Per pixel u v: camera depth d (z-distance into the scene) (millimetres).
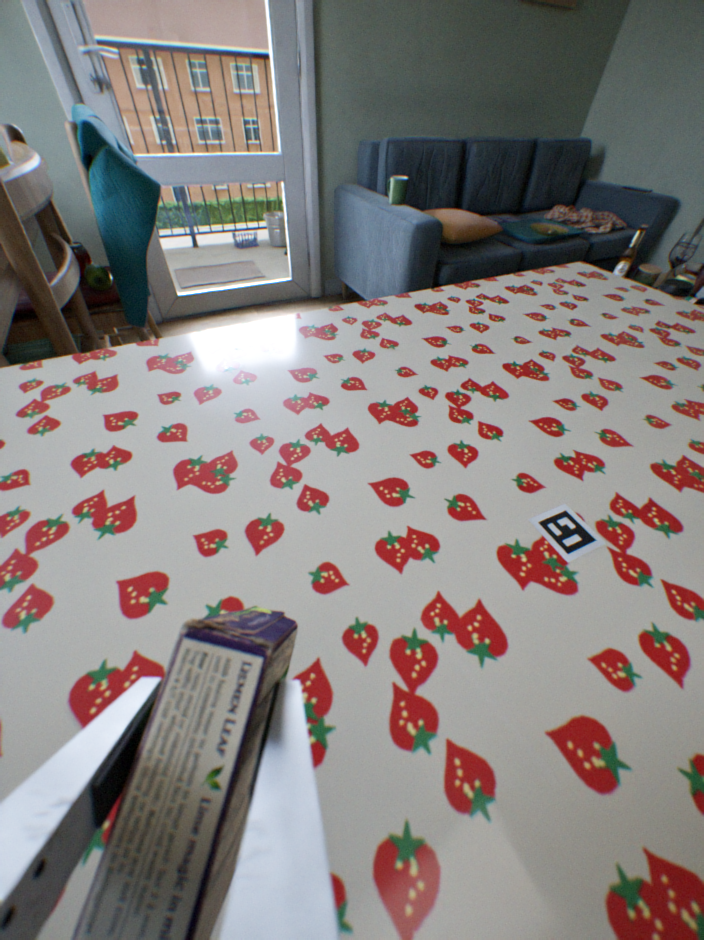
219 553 280
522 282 713
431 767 196
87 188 910
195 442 364
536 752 202
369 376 459
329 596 260
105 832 174
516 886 167
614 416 421
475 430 394
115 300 1150
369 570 275
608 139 2302
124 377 437
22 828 69
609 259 2155
